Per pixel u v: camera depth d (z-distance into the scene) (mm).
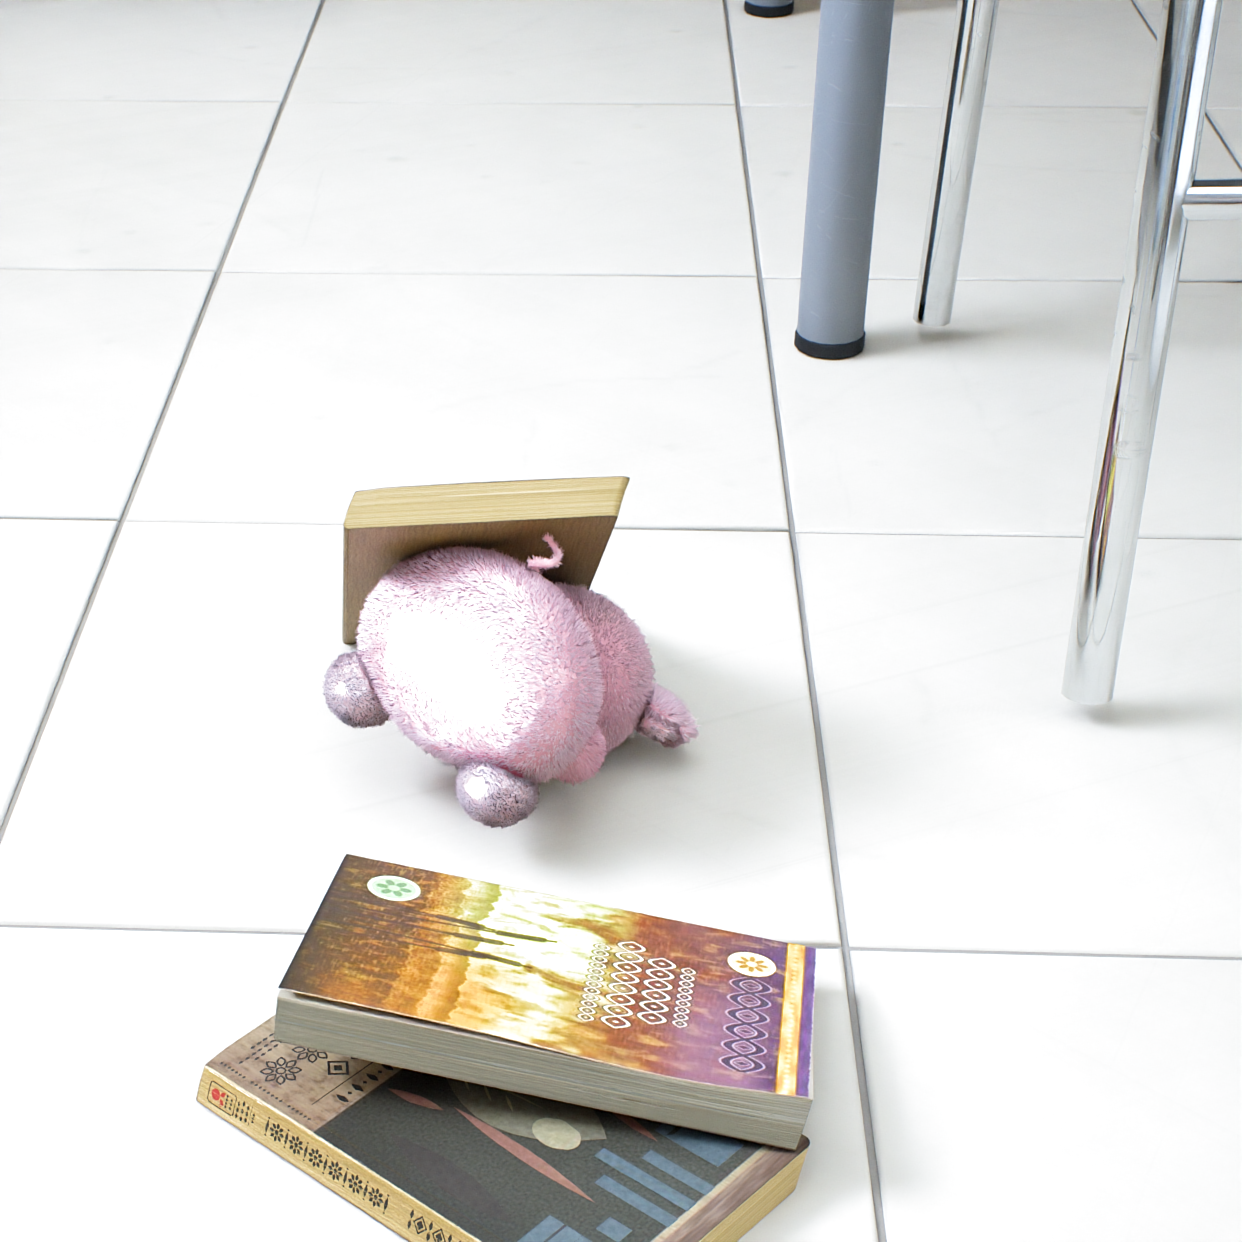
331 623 1070
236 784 960
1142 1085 800
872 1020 830
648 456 1211
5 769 972
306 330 1355
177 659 1045
